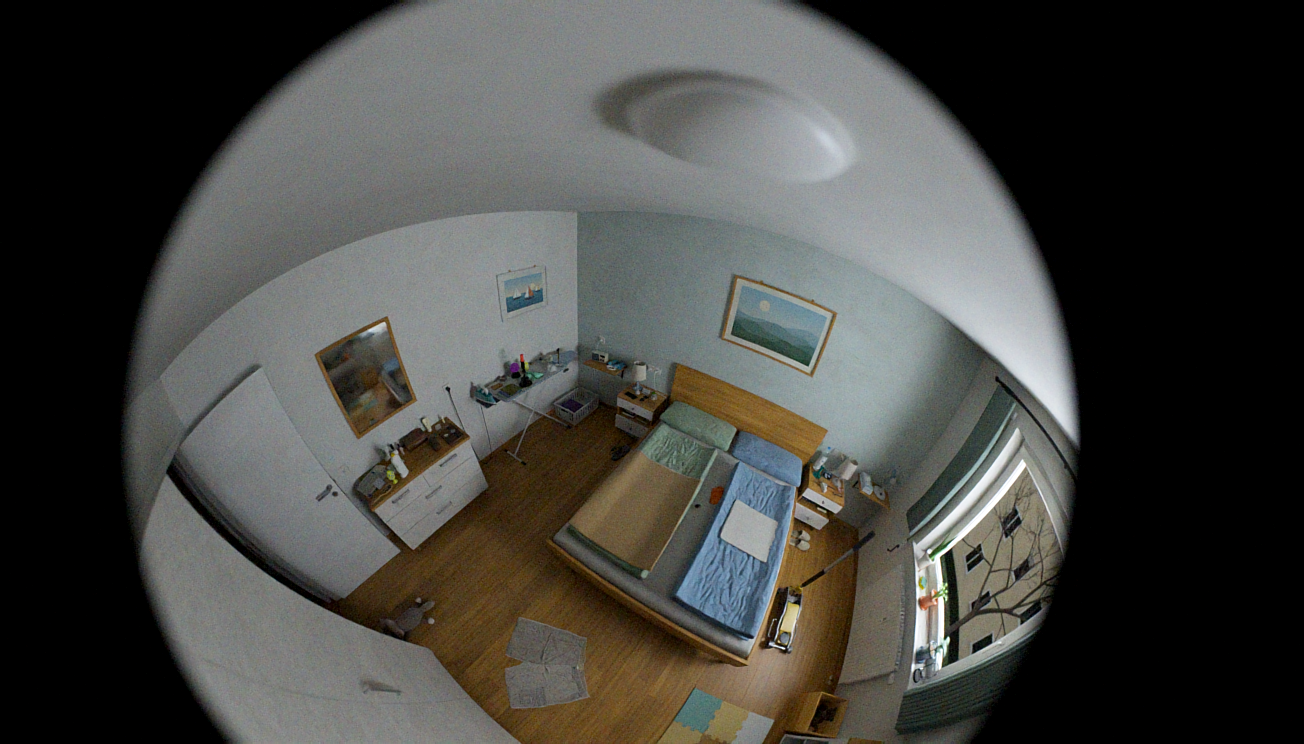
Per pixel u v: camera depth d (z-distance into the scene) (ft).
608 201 4.623
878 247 1.600
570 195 3.806
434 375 6.495
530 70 0.336
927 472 3.984
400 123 0.430
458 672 4.420
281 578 4.456
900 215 0.610
